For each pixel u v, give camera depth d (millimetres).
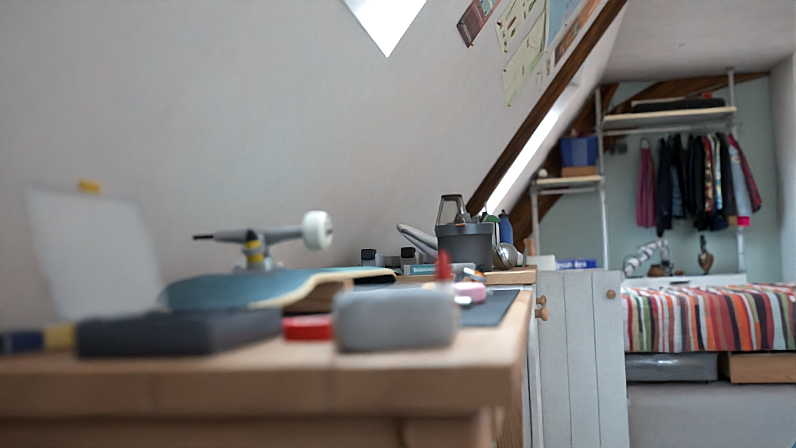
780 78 6964
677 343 4510
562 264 7303
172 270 1313
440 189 3193
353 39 1380
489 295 1439
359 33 1387
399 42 1607
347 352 618
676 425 3575
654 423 3636
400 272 1924
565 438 2960
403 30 1591
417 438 589
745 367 4507
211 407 585
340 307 620
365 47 1456
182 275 1364
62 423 660
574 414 2958
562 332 2977
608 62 6668
